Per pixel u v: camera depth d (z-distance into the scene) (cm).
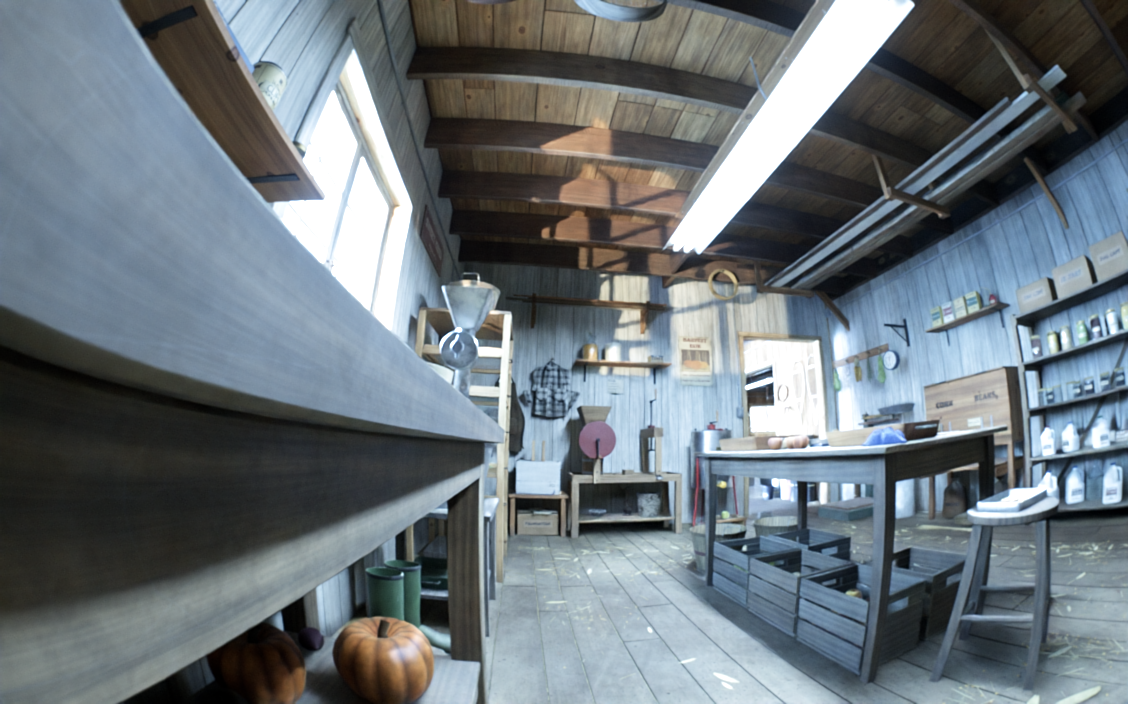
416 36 186.1
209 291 5.6
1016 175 236.3
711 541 223.2
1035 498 76.2
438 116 251.4
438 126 250.1
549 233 375.9
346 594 140.8
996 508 82.7
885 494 103.9
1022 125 145.0
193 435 9.4
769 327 507.7
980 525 85.3
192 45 40.4
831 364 510.5
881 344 421.4
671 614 177.2
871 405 429.9
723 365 484.3
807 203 343.9
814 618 125.4
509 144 254.0
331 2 97.3
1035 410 203.1
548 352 455.3
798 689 95.7
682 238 312.5
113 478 5.6
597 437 381.8
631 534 377.8
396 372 17.9
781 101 174.2
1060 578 94.1
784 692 95.8
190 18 35.0
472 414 46.2
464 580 95.8
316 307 10.1
